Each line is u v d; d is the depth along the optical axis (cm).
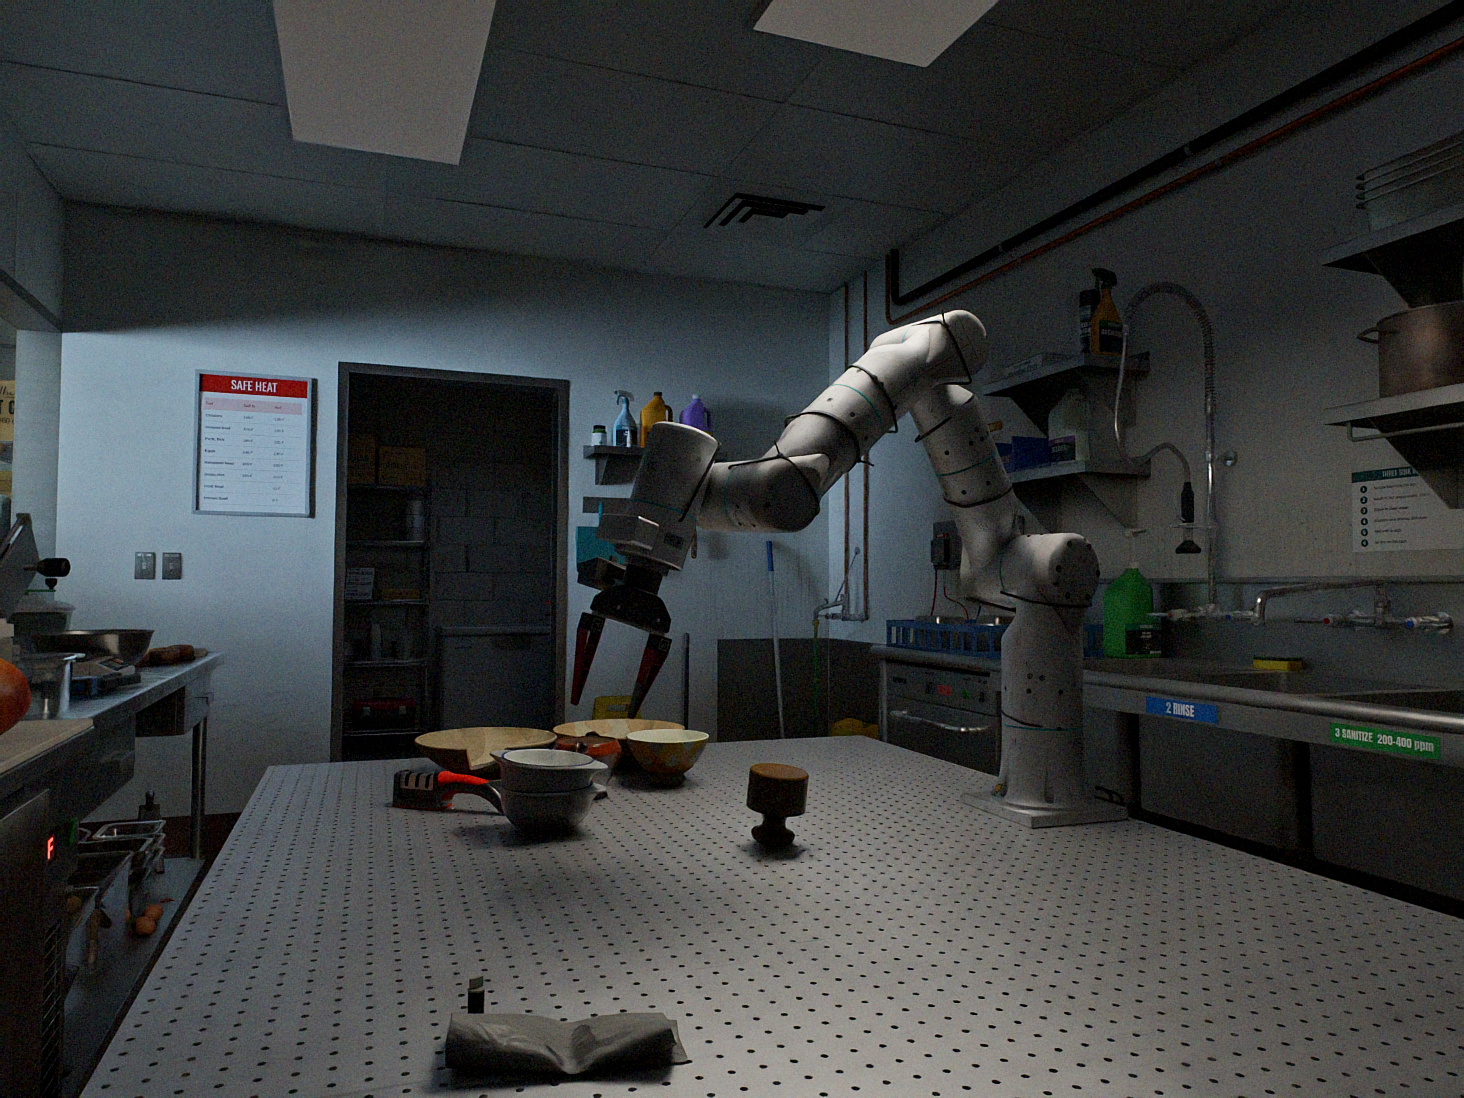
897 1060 73.2
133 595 403.2
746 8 264.0
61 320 396.8
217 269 418.1
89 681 189.8
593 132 336.5
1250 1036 77.1
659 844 133.7
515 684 654.7
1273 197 266.2
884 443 462.8
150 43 282.7
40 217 369.0
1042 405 345.5
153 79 302.9
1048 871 121.9
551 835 138.2
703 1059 72.9
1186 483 270.9
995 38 277.6
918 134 336.7
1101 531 325.8
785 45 281.9
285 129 335.6
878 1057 73.3
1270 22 268.0
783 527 126.2
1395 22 235.3
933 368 139.6
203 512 412.0
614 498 475.5
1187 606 287.7
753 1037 76.5
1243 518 273.4
